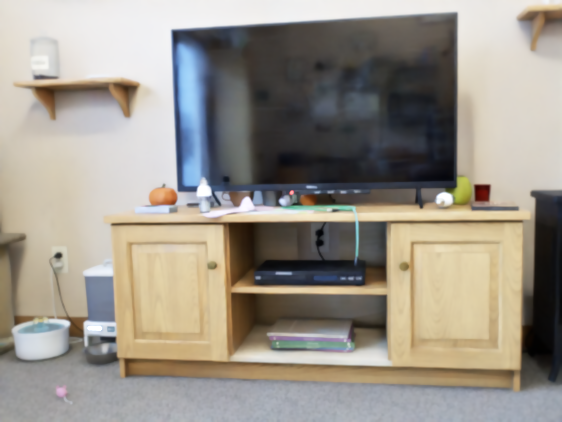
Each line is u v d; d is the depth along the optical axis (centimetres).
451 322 183.0
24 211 253.9
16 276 257.7
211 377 202.8
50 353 225.5
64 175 249.2
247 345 208.5
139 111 241.1
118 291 199.5
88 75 243.0
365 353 196.8
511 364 181.3
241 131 208.2
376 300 226.9
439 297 182.8
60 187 250.1
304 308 231.8
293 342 200.9
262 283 196.9
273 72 204.2
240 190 210.5
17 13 245.1
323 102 202.6
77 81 225.2
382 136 200.6
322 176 205.3
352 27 198.5
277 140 206.5
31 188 252.3
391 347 187.0
